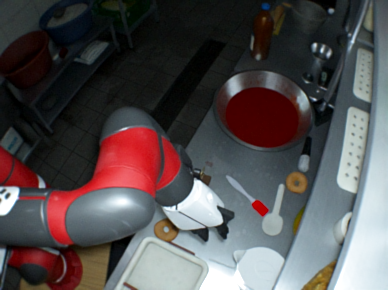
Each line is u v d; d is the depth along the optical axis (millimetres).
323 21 1386
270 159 1112
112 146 358
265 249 726
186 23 2903
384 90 348
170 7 3091
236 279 815
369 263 234
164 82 2466
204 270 739
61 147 2172
